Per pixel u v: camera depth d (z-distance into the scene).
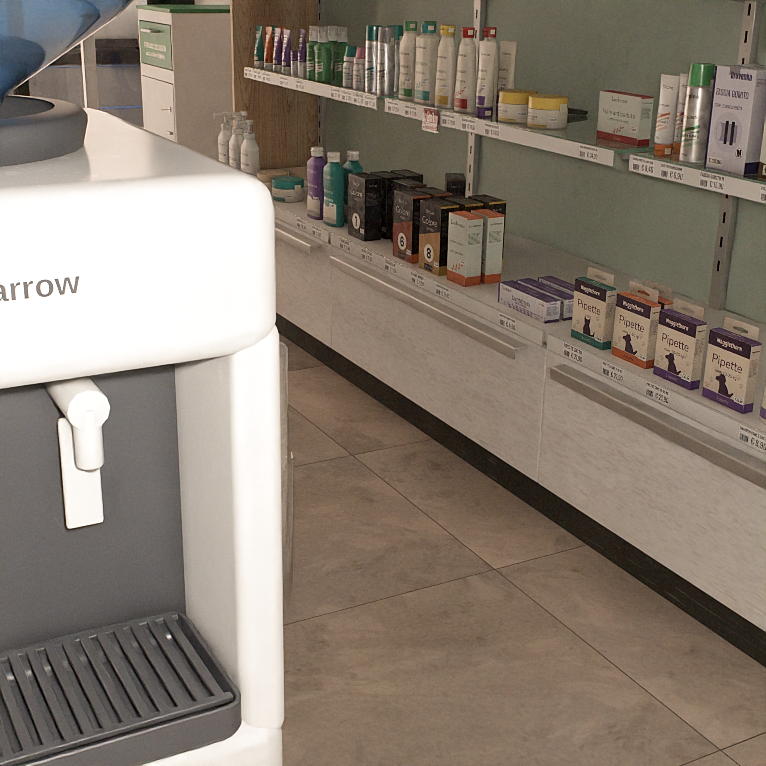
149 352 0.591
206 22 4.148
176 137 4.228
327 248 3.034
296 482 2.541
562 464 2.235
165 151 0.659
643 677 1.866
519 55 2.875
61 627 0.735
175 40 4.115
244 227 0.592
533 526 2.361
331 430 2.825
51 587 0.723
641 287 2.024
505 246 2.878
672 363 1.947
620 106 2.229
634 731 1.734
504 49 2.582
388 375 2.832
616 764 1.662
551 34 2.749
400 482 2.550
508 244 2.899
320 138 3.916
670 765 1.662
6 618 0.715
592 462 2.149
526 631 1.989
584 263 2.727
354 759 1.662
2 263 0.540
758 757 1.682
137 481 0.729
